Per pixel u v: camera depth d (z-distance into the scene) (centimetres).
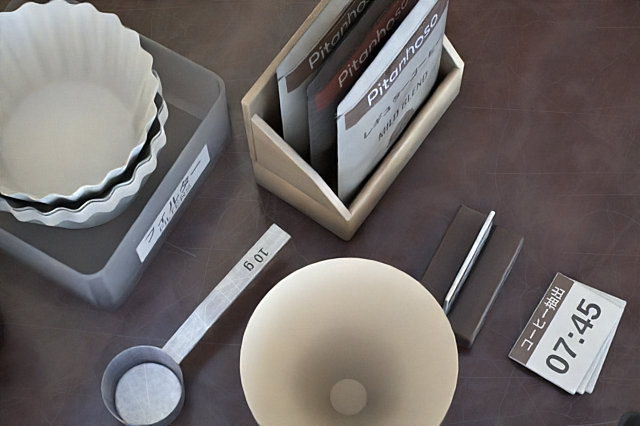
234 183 76.8
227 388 72.5
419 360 66.7
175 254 75.4
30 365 73.2
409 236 75.5
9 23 70.9
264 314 65.5
